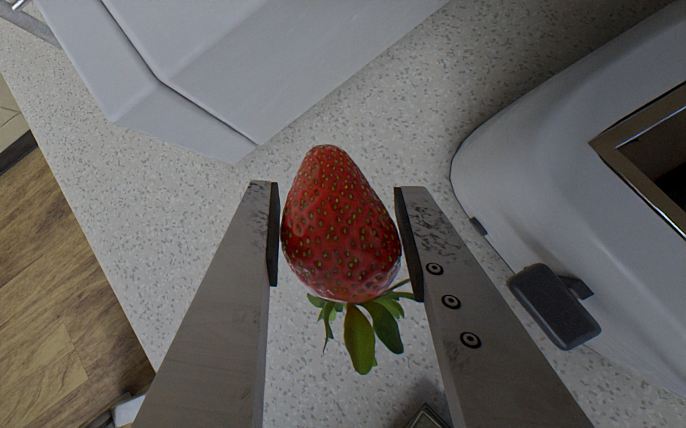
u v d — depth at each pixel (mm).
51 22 270
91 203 526
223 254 142
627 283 226
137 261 489
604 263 232
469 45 444
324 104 472
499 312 113
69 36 263
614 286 232
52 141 567
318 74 384
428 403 375
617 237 230
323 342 412
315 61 352
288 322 425
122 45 249
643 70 245
